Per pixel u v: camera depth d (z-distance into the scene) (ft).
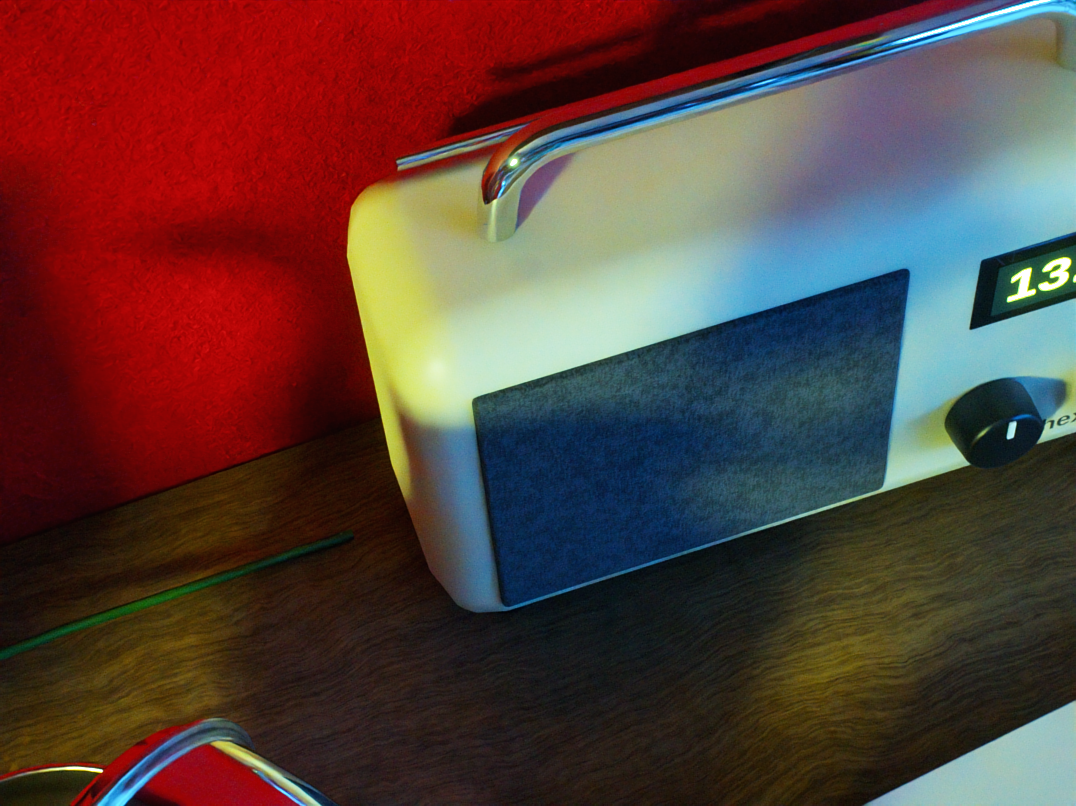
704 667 2.124
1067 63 1.917
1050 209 1.875
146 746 1.165
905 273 1.859
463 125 2.058
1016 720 2.068
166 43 1.839
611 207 1.849
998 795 1.891
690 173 1.870
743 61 1.795
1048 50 1.941
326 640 2.171
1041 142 1.872
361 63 1.944
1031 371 2.066
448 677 2.134
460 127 2.059
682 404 1.897
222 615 2.199
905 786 1.901
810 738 2.067
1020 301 1.957
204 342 2.154
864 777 2.037
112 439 2.216
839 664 2.118
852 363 1.938
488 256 1.820
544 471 1.906
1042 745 1.920
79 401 2.150
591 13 2.010
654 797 2.036
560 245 1.823
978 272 1.903
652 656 2.136
